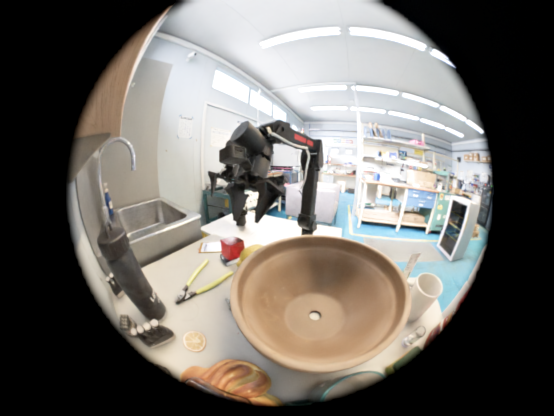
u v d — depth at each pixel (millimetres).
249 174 299
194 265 323
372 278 200
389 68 1239
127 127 402
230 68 1758
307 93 3135
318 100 3509
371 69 1503
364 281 212
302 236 301
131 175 499
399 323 62
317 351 98
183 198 1570
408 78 1200
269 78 2449
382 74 1507
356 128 4925
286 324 176
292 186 1931
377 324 102
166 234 349
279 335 135
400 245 1431
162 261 295
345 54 1340
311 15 656
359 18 474
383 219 1999
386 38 606
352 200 3978
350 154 5272
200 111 1568
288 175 3489
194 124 1541
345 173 5515
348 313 179
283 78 2446
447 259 709
